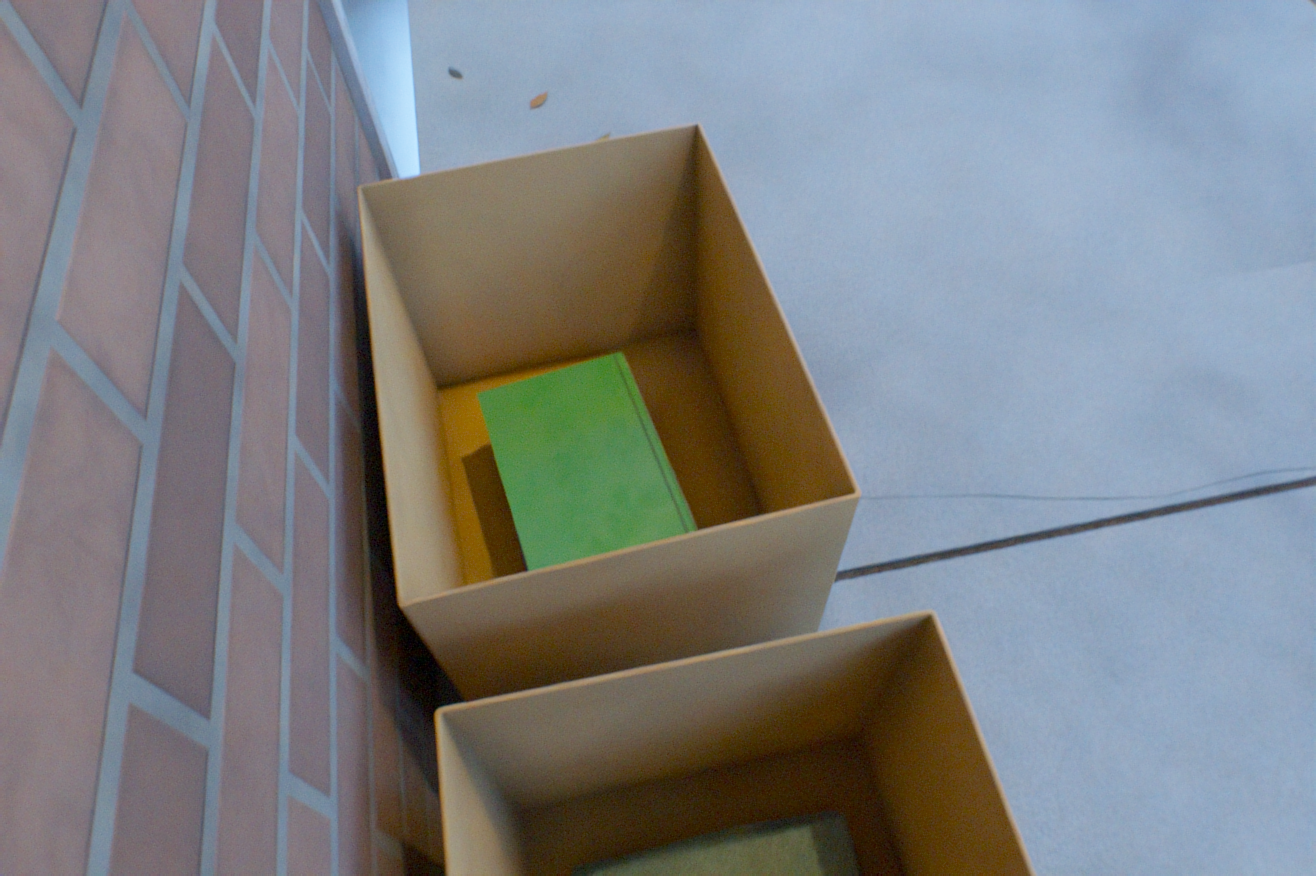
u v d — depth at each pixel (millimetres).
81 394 330
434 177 815
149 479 370
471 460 997
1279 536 932
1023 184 1223
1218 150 1253
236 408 480
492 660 698
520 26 1445
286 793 452
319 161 767
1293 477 969
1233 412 1016
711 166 822
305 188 705
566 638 698
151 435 379
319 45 848
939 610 897
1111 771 810
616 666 776
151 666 345
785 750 803
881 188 1223
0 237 298
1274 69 1348
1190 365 1053
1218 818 787
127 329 374
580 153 834
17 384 293
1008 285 1125
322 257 720
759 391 838
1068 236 1169
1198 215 1185
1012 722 836
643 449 885
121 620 330
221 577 423
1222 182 1218
